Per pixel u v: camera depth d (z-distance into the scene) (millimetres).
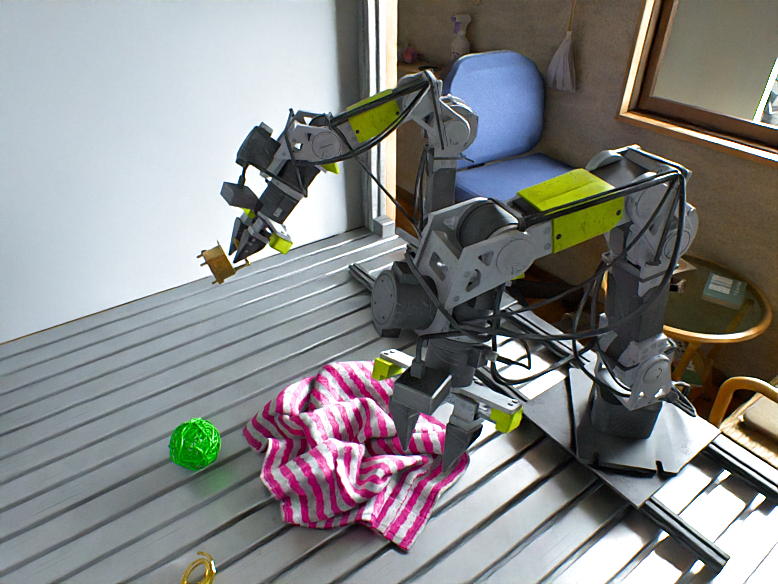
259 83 1020
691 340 1513
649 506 685
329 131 809
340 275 1153
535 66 2070
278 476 705
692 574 647
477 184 1953
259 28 974
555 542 666
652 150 1894
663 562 647
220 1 916
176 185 1016
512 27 2206
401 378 514
